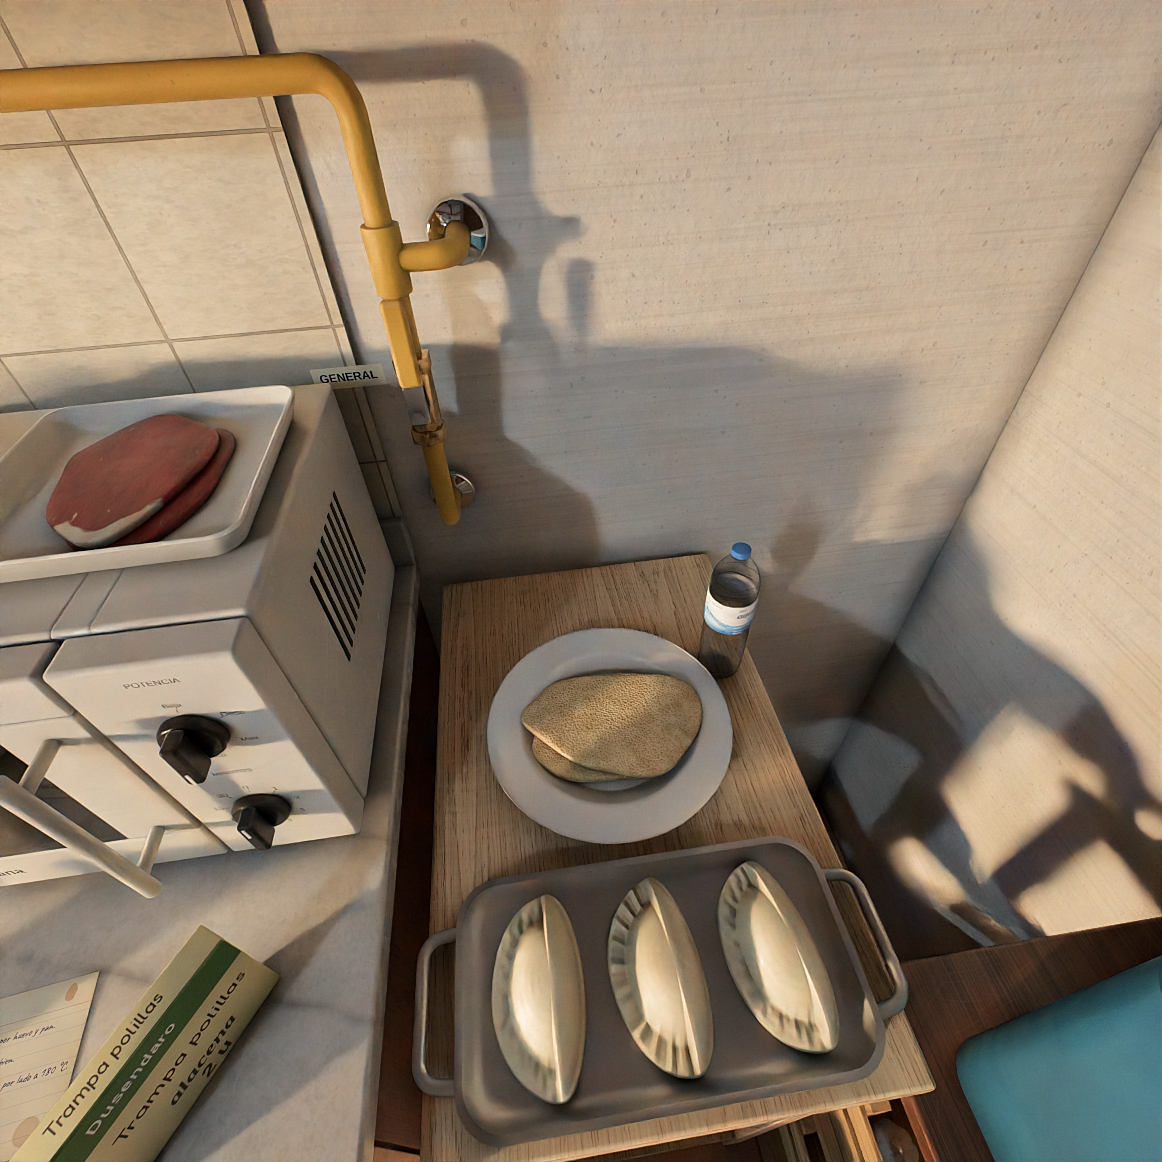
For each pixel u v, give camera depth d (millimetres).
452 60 454
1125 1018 320
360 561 596
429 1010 461
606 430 692
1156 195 560
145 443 469
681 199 539
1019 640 786
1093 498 659
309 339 572
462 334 596
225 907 484
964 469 807
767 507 807
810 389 691
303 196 494
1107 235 610
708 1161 1012
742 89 490
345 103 402
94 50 419
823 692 1152
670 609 749
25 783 346
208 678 348
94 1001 441
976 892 930
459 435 672
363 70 451
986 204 577
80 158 458
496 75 464
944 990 521
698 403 684
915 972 531
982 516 824
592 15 447
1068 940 544
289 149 472
